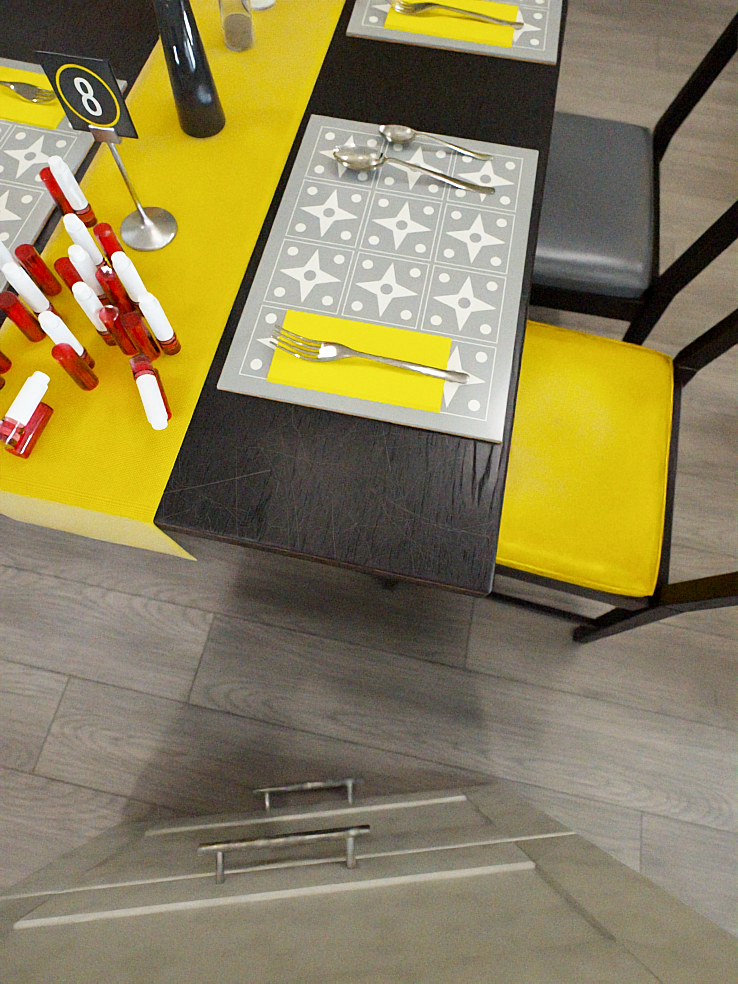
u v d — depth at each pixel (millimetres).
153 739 1073
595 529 756
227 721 1087
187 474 468
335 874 627
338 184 583
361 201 575
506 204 577
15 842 1008
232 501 460
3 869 993
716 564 1218
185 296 532
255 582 1186
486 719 1096
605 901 487
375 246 554
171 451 473
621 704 1110
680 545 1232
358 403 489
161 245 550
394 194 580
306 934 495
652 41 1866
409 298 532
